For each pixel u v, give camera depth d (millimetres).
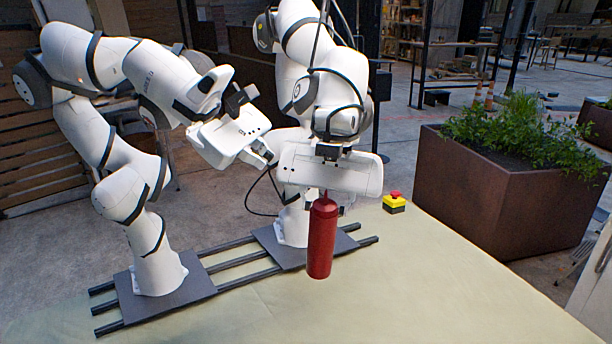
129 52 585
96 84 735
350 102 659
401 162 3922
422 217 1549
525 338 1057
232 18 9699
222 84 620
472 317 1124
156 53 588
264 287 1248
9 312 2417
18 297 2531
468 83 7475
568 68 9963
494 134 2471
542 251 2628
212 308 1186
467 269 1292
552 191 2258
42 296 2521
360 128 670
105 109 2816
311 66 679
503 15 12948
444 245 1399
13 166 3255
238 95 605
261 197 3377
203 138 601
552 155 2087
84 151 920
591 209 2491
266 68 3674
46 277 2684
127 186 939
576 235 2633
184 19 5871
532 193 2219
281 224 1356
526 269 2552
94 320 1171
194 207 3305
